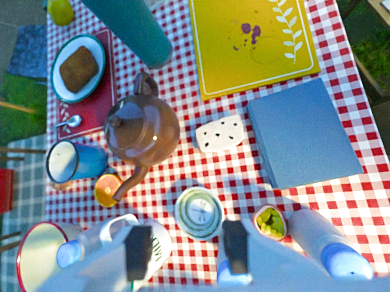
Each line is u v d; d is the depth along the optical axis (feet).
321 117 0.850
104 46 1.479
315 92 0.874
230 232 0.248
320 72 0.938
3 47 6.654
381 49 2.854
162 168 1.172
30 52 4.076
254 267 0.229
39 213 4.906
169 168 1.155
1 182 5.092
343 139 0.808
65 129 1.504
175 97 1.209
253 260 0.230
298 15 0.998
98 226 1.088
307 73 0.943
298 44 0.977
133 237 0.243
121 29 0.900
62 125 1.523
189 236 0.975
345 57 0.910
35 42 4.062
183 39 1.250
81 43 1.520
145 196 1.186
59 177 1.162
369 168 0.821
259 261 0.221
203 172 1.077
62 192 1.442
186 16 1.266
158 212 1.140
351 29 3.027
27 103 5.729
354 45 2.955
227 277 0.632
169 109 0.973
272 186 0.898
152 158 0.926
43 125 5.366
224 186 1.025
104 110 1.387
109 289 0.209
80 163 1.094
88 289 0.168
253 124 0.960
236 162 1.020
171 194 1.127
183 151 1.138
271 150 0.902
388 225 0.776
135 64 1.365
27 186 5.216
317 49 0.958
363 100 0.862
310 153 0.843
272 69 1.006
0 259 5.189
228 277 0.631
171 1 1.328
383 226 0.781
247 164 0.999
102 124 1.374
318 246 0.625
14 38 6.488
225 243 0.275
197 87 1.165
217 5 1.176
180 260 1.053
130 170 1.253
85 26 1.614
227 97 1.089
